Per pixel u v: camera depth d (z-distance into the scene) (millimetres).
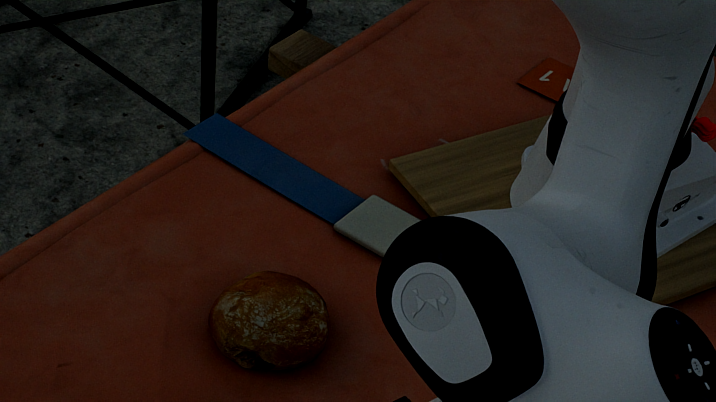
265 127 1175
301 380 958
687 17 530
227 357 966
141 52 2044
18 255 1010
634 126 617
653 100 606
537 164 1070
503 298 543
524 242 563
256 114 1186
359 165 1156
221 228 1068
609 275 613
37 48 2018
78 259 1019
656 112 609
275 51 1321
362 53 1285
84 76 1978
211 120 1166
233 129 1162
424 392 962
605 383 523
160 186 1095
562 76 1299
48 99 1925
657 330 528
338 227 1075
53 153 1832
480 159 1154
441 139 1199
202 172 1118
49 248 1023
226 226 1071
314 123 1190
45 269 1006
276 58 1327
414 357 564
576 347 534
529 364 537
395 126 1204
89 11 1718
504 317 540
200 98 1971
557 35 1358
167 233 1054
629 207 636
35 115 1892
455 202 1104
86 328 969
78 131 1876
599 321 535
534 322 542
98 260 1021
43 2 2114
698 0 517
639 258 644
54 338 958
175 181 1103
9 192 1760
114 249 1033
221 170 1124
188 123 1824
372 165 1158
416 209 1121
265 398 941
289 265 1047
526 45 1337
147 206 1074
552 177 663
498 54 1318
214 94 1798
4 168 1796
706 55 582
